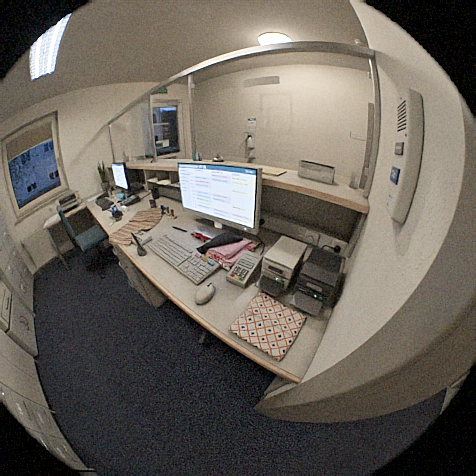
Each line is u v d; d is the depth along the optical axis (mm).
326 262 601
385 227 278
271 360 433
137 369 918
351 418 132
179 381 886
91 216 2243
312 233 874
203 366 996
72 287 1514
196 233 1020
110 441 337
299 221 961
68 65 466
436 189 82
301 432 509
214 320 567
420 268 103
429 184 98
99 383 735
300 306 550
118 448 309
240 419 659
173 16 420
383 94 262
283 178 760
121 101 1814
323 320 529
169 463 318
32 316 956
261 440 510
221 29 725
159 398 757
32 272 1493
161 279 733
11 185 926
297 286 602
